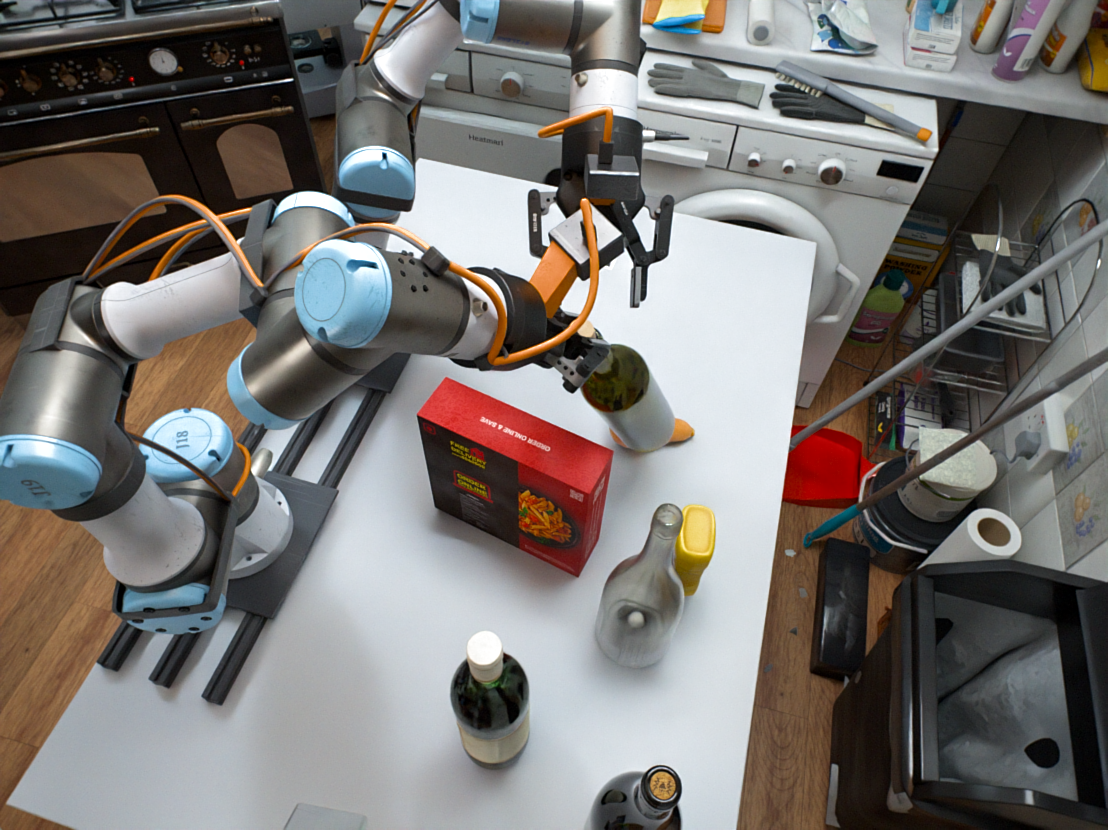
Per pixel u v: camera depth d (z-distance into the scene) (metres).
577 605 0.962
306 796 0.829
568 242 0.585
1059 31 1.484
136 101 1.767
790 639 1.778
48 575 1.808
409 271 0.479
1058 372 1.564
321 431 1.098
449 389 0.883
